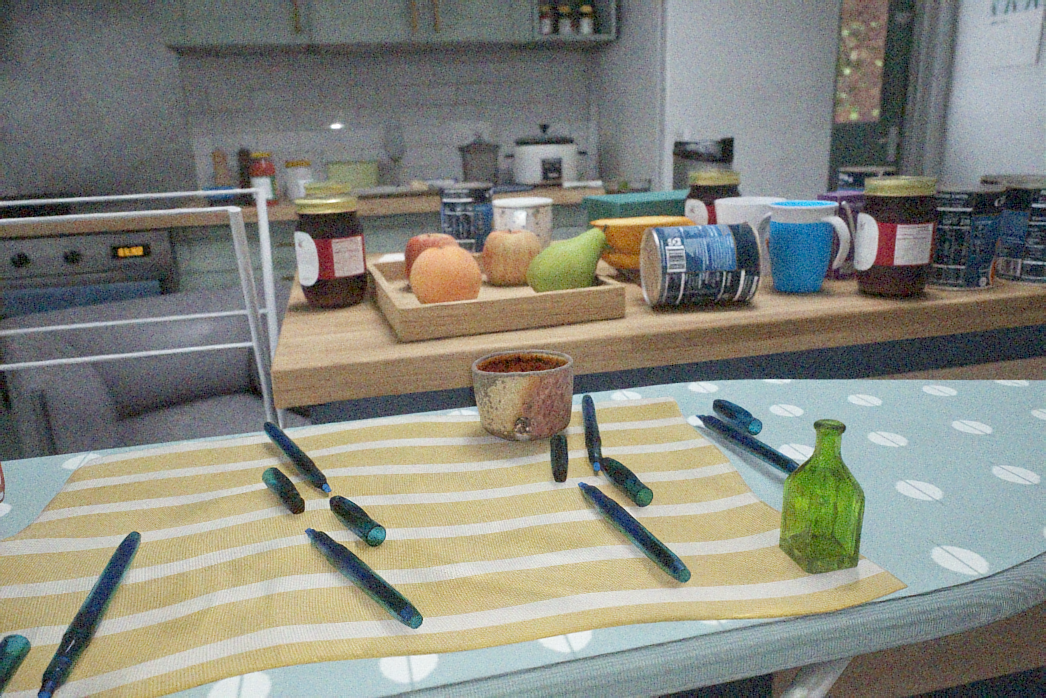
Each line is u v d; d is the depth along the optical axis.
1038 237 0.872
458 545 0.435
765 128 2.507
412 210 2.393
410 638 0.356
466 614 0.373
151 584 0.409
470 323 0.760
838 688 0.931
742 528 0.441
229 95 2.737
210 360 1.941
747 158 2.520
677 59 2.381
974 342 0.850
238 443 0.593
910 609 0.371
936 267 0.886
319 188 1.170
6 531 0.473
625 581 0.395
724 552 0.418
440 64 2.881
